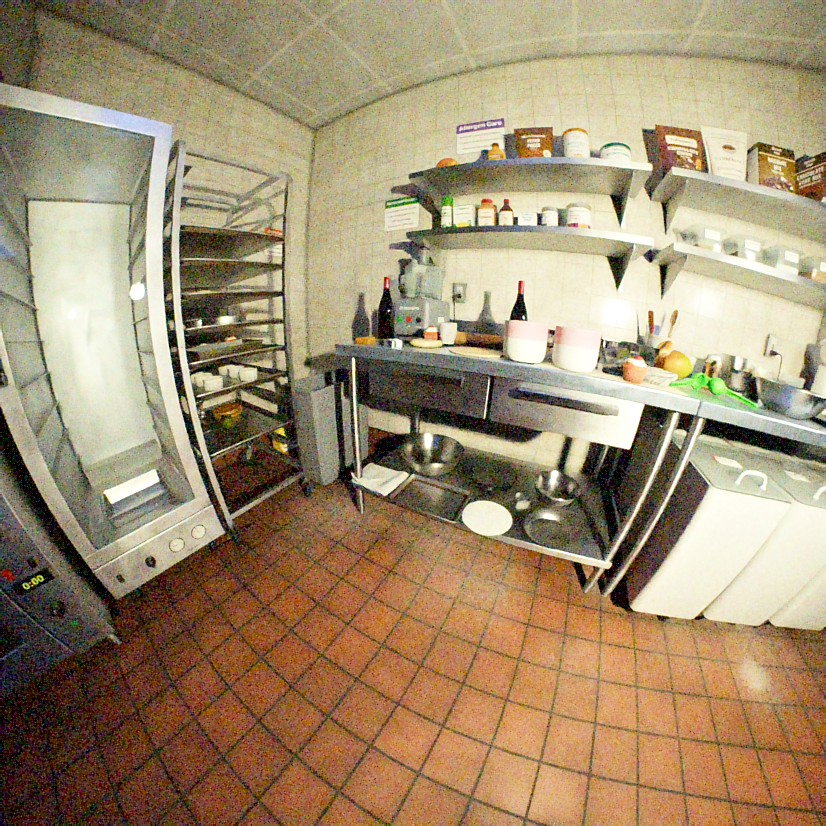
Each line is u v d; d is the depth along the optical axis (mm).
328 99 1151
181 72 558
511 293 1321
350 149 1443
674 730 262
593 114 739
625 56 489
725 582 430
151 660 440
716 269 648
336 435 1577
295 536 1166
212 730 328
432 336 1074
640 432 1040
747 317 692
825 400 266
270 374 1204
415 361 890
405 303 1217
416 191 1362
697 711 275
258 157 1245
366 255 1668
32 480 339
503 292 1340
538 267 1206
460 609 849
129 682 341
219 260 755
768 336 639
